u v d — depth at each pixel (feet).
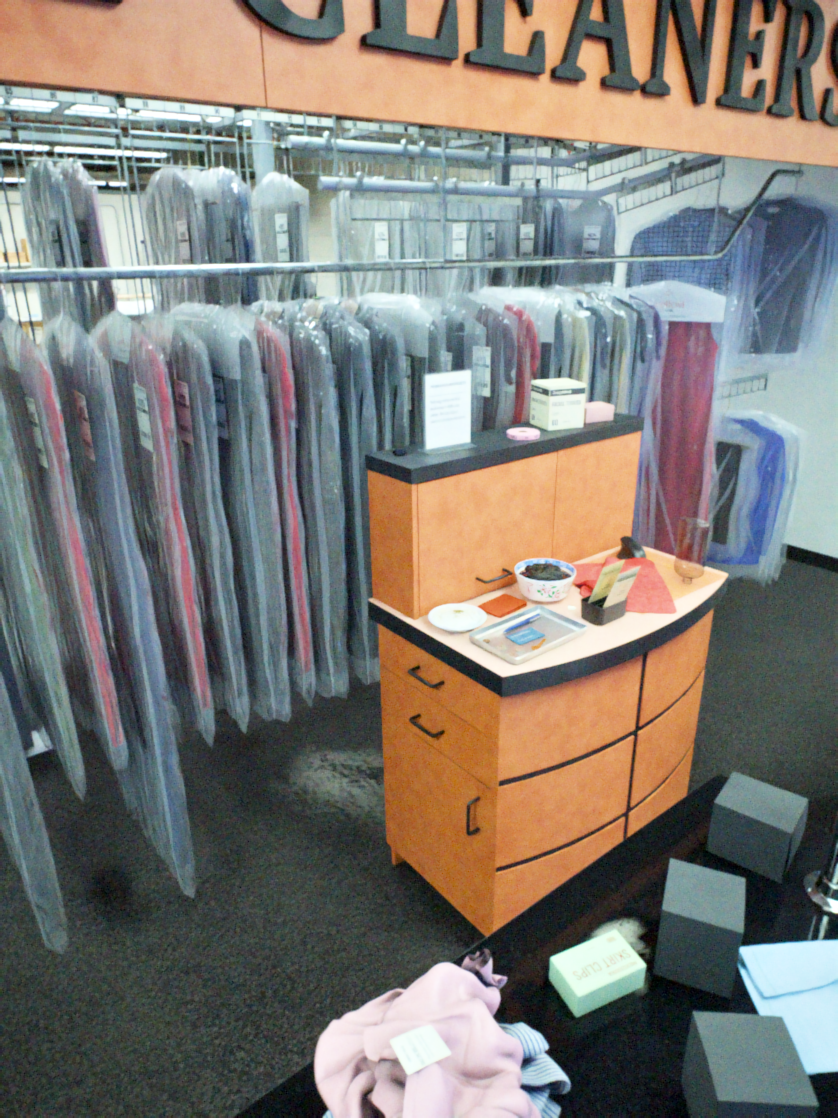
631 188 9.983
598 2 4.881
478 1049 2.556
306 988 6.757
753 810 3.965
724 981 3.308
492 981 2.852
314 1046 6.261
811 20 6.234
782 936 3.629
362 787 9.292
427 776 6.985
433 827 7.126
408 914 7.495
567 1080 2.820
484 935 7.250
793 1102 2.551
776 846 3.880
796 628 12.970
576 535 7.566
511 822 6.339
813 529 15.313
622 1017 3.260
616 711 6.491
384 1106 2.357
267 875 7.998
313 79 3.901
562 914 3.771
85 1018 6.526
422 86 4.290
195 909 7.597
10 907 7.660
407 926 7.362
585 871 4.030
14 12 3.080
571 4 4.756
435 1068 2.359
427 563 6.422
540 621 6.446
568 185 17.938
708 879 3.447
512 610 6.619
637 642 6.184
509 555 7.035
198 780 9.469
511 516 6.898
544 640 6.110
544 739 6.153
